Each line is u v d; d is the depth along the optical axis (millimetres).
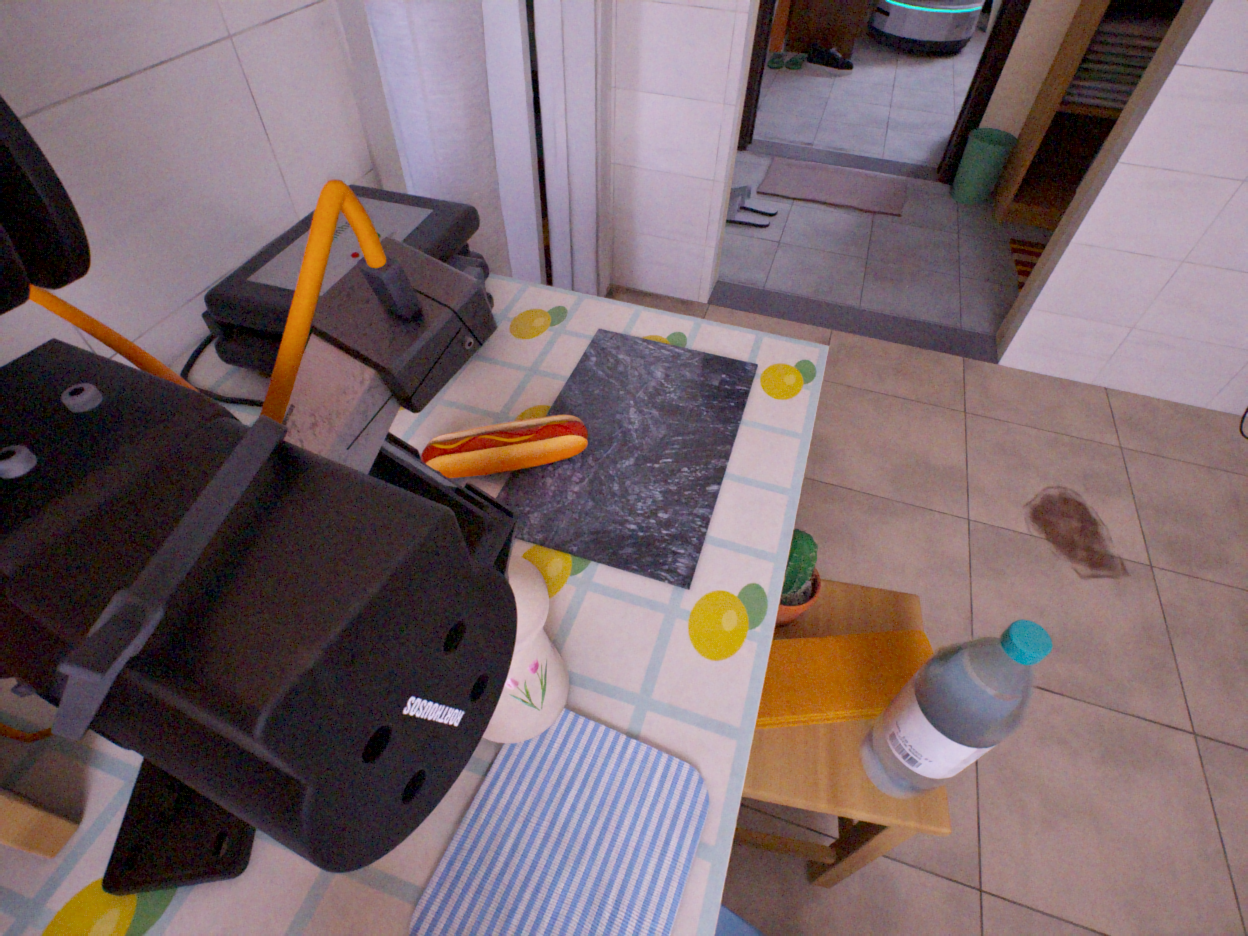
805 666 762
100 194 579
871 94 3453
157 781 393
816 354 707
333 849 108
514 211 1898
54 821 367
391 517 107
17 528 107
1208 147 1417
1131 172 1494
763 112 3239
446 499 217
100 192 578
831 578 1421
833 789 710
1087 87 2197
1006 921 1010
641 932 356
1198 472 1665
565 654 467
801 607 775
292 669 89
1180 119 1398
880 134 3092
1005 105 2496
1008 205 2473
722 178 1803
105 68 557
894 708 634
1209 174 1450
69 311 206
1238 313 1633
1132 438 1743
